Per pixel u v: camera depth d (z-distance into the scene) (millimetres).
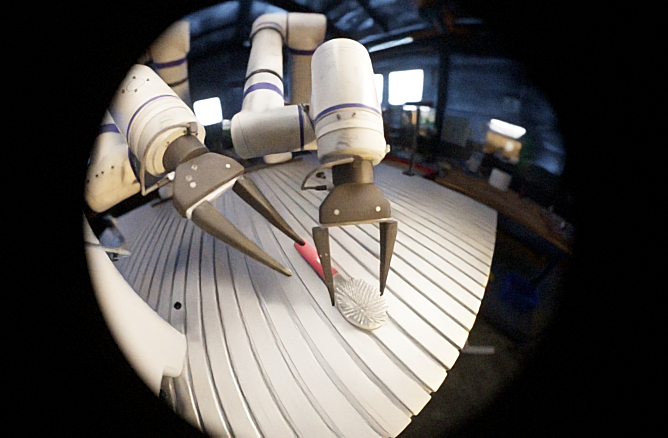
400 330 199
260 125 235
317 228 206
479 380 397
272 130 244
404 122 1871
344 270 297
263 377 138
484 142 3950
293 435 74
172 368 93
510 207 489
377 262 309
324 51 148
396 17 3266
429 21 2024
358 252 335
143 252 290
